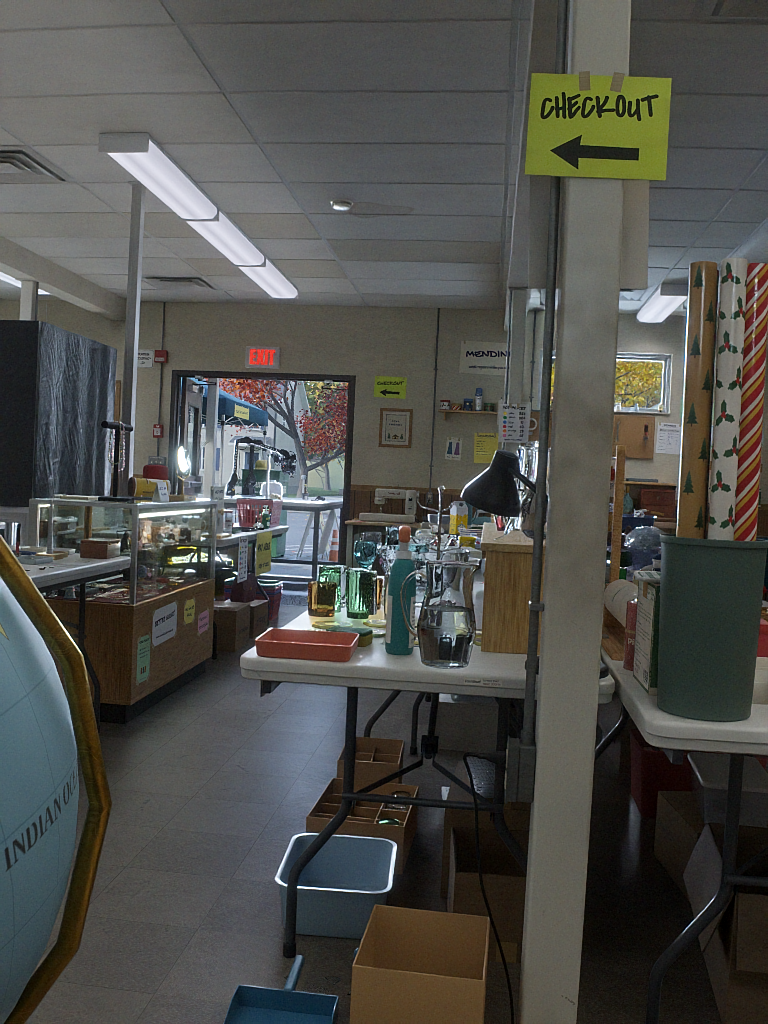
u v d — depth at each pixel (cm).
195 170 505.1
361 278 762.3
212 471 1109.7
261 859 270.3
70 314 917.9
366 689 501.6
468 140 443.0
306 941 222.7
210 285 819.8
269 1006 191.9
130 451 534.0
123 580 492.0
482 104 399.5
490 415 871.8
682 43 333.2
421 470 880.6
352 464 888.1
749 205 516.4
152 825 292.1
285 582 996.4
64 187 544.1
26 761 33.7
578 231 161.1
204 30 342.1
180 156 483.2
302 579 845.6
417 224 593.6
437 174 495.0
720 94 375.6
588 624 162.4
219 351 900.9
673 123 407.7
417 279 756.9
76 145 472.0
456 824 250.0
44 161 498.3
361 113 415.9
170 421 908.1
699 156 446.0
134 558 404.0
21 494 438.0
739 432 154.0
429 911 183.1
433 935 183.1
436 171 490.2
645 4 307.4
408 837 276.2
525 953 165.4
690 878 223.9
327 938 224.7
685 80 363.7
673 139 426.4
